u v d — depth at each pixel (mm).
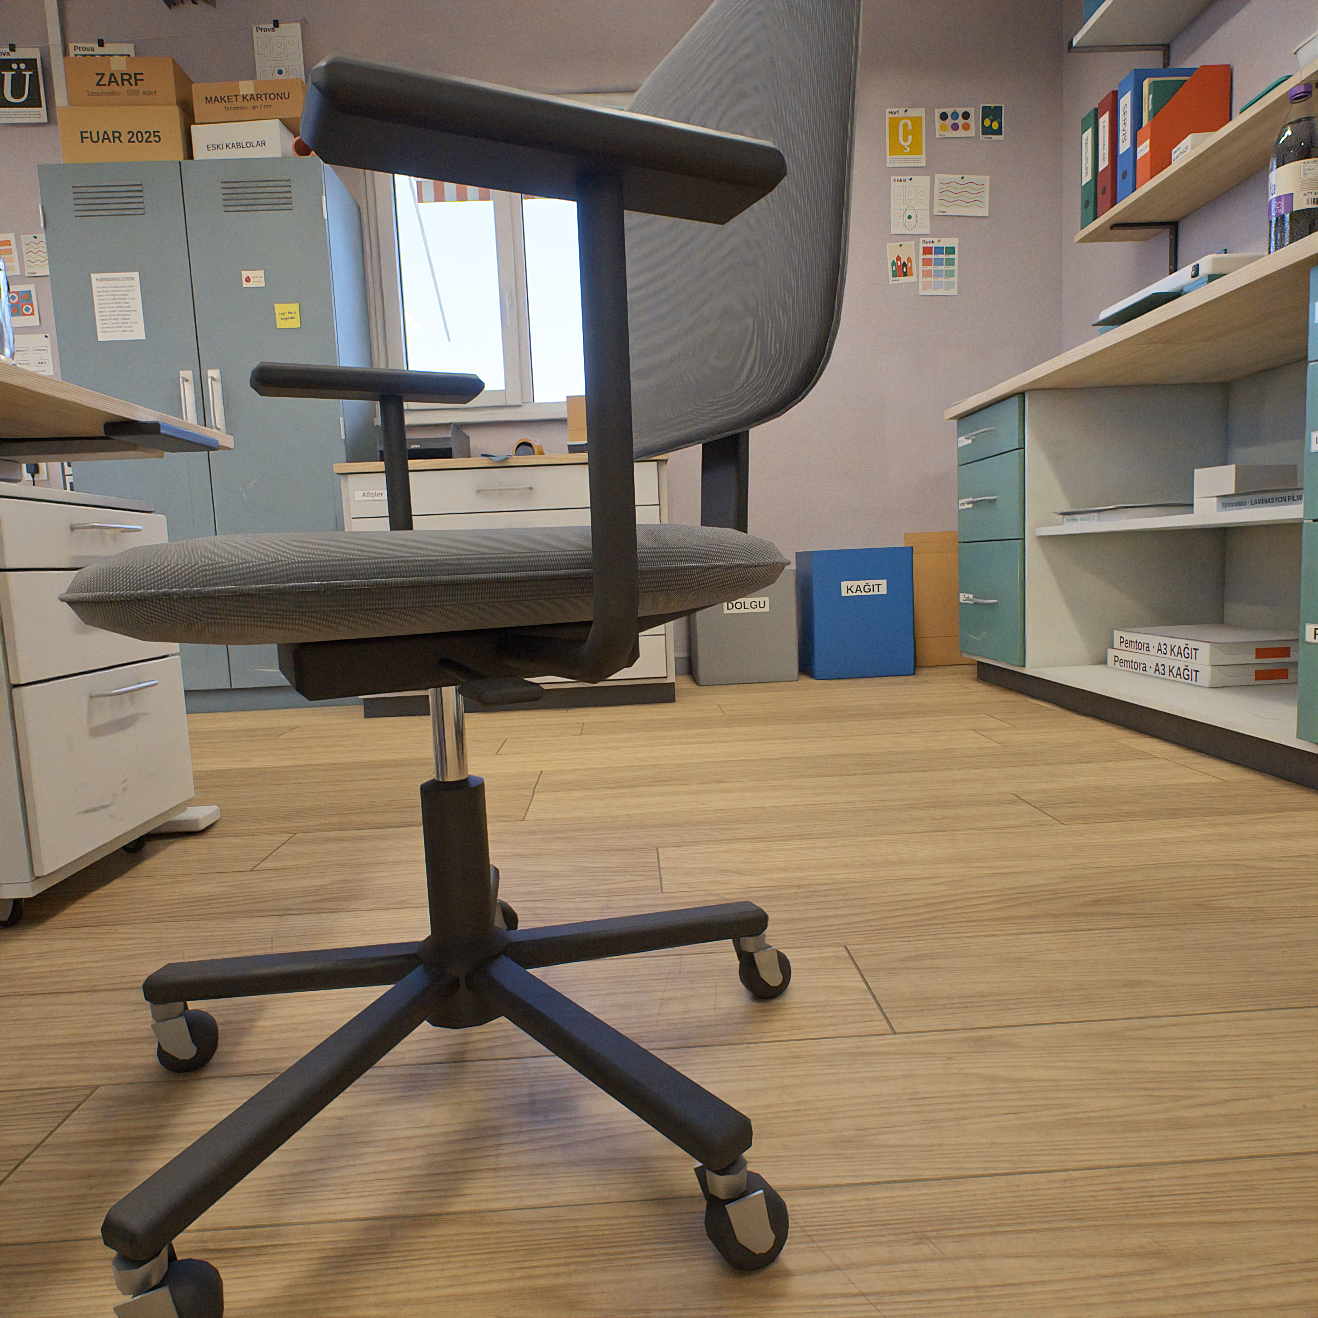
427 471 2617
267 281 2847
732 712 2546
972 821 1430
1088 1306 512
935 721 2275
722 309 706
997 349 3371
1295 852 1225
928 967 937
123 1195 643
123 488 2896
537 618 542
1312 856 1206
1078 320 3251
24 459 1499
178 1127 721
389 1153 676
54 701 1156
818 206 613
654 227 821
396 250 3282
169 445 1439
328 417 2898
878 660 3118
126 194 2801
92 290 2829
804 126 621
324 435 2903
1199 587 2475
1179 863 1203
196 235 2824
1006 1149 649
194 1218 503
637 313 849
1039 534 2416
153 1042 857
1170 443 2430
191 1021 798
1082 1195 600
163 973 784
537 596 509
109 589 428
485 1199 622
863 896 1139
